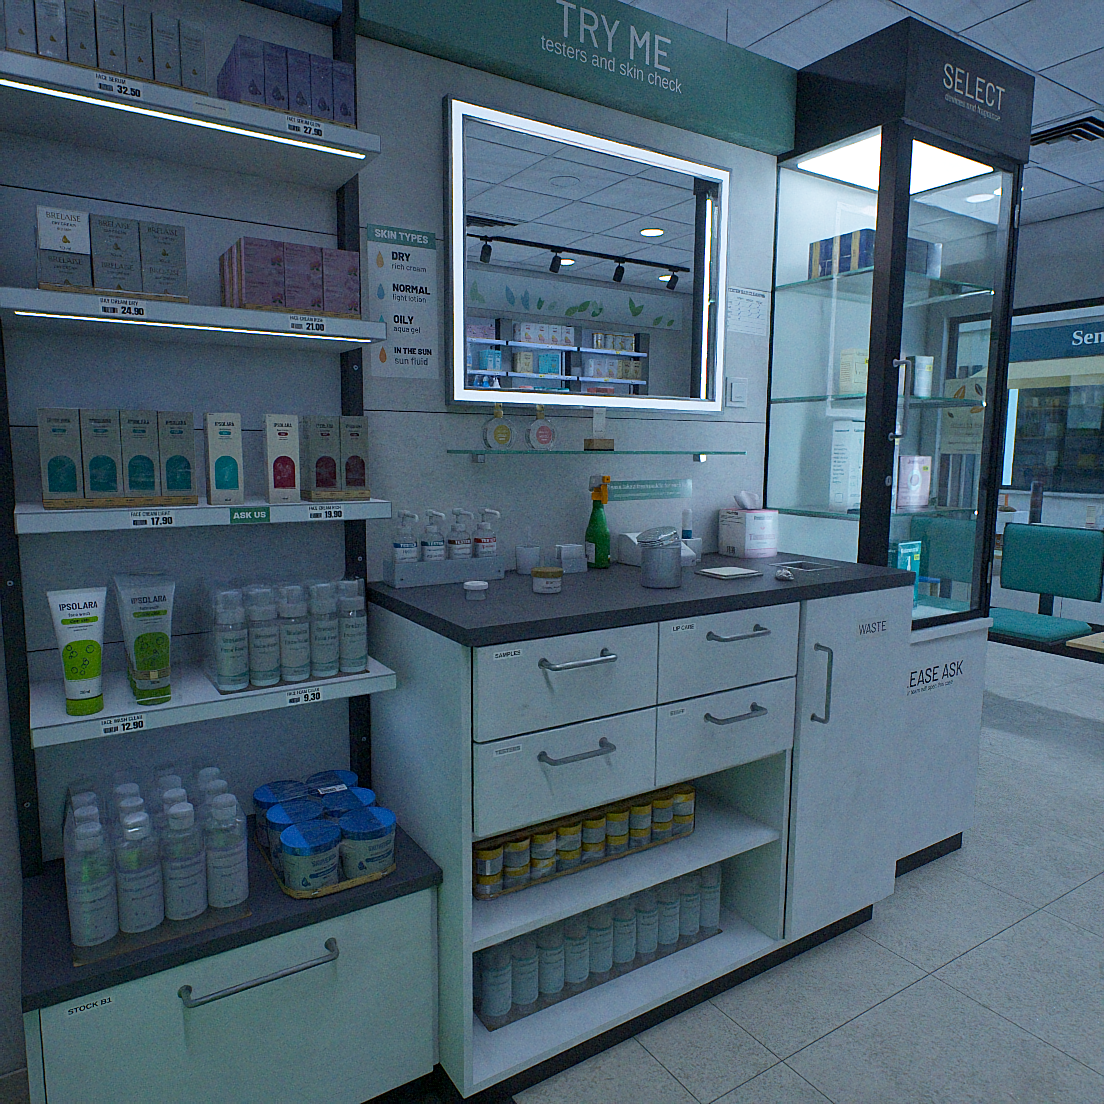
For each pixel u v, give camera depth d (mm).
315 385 1592
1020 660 4674
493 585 1681
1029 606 5700
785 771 1776
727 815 1875
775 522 2147
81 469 1194
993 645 5028
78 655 1205
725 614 1593
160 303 1203
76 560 1402
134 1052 1172
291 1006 1295
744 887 1904
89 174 1351
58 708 1247
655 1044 1643
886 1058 1610
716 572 1810
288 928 1272
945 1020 1719
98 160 1356
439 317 1717
